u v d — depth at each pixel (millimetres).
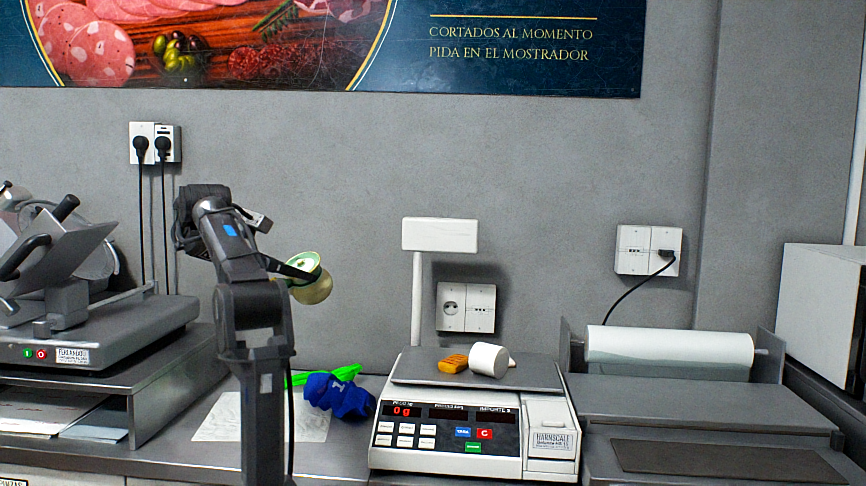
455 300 1604
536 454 1108
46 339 1202
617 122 1552
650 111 1541
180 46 1621
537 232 1605
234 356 722
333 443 1265
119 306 1473
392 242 1642
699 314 1559
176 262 1704
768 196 1508
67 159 1695
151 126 1618
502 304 1637
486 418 1189
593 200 1582
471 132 1588
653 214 1573
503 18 1540
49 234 1163
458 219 1466
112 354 1227
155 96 1650
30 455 1181
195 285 1708
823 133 1477
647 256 1546
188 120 1650
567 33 1530
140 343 1331
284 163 1642
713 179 1515
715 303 1552
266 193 1656
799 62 1462
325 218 1650
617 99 1545
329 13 1576
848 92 1460
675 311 1598
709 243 1535
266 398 736
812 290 1360
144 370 1271
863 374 1089
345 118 1612
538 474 1113
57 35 1648
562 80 1546
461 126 1588
